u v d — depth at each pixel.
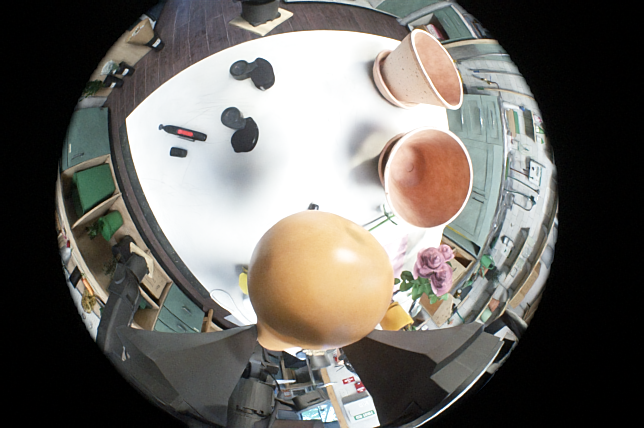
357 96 0.224
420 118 0.259
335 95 0.218
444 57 0.103
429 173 0.236
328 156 0.255
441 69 0.130
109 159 0.537
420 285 0.333
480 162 0.820
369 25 0.700
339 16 0.642
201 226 0.250
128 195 0.817
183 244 0.253
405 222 0.184
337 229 0.055
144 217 0.940
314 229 0.052
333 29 0.716
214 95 0.178
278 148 0.234
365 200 0.301
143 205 0.901
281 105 0.210
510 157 0.550
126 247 0.720
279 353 2.367
